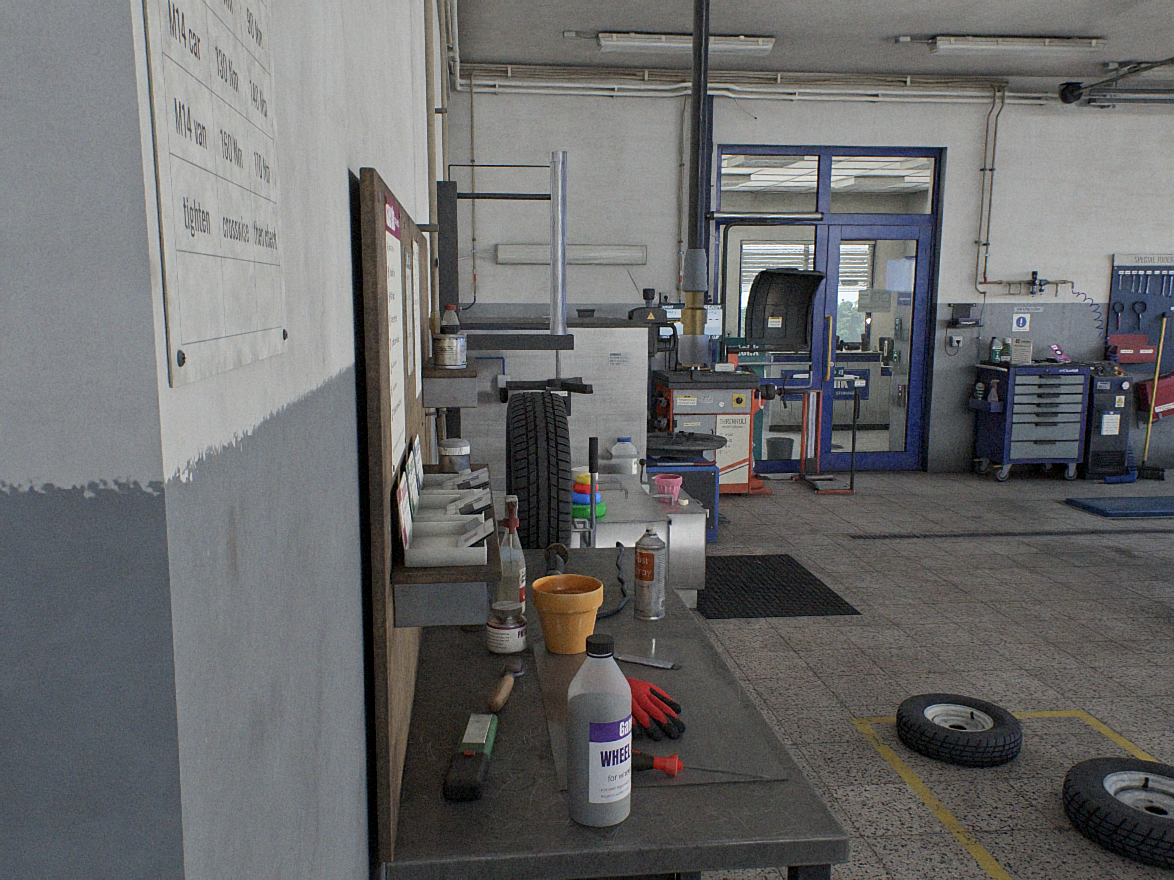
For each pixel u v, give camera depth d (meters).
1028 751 3.493
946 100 8.292
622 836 1.298
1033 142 8.532
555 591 2.018
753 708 1.696
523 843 1.280
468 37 7.116
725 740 1.570
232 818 0.540
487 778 1.449
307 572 0.792
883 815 3.055
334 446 0.960
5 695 0.431
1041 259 8.697
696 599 5.030
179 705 0.444
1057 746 3.535
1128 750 3.512
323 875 0.866
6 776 0.436
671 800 1.389
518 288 8.228
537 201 8.139
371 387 1.148
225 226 0.532
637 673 1.842
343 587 1.015
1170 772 3.109
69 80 0.397
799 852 1.300
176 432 0.443
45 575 0.425
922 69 8.132
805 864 1.304
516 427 2.886
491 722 1.568
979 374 8.794
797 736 3.586
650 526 2.147
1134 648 4.516
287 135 0.734
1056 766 3.386
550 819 1.338
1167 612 5.030
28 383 0.412
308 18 0.847
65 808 0.441
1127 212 8.719
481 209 8.099
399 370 1.439
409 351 1.680
